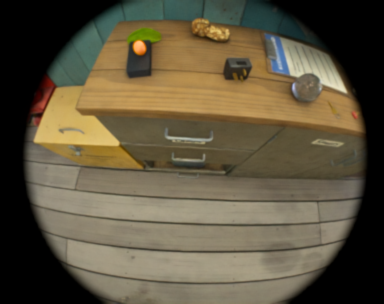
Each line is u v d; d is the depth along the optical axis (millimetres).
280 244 1042
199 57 421
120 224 1035
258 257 1009
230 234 1054
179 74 394
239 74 379
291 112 375
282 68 425
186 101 366
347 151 561
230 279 954
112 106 351
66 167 1142
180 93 373
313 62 454
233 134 484
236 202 1131
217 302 897
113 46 426
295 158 675
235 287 936
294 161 717
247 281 961
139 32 421
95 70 393
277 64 430
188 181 1162
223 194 1145
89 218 1031
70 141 651
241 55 436
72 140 653
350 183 1227
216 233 1053
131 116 380
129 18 477
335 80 436
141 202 1093
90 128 677
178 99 367
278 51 454
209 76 398
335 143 499
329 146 528
